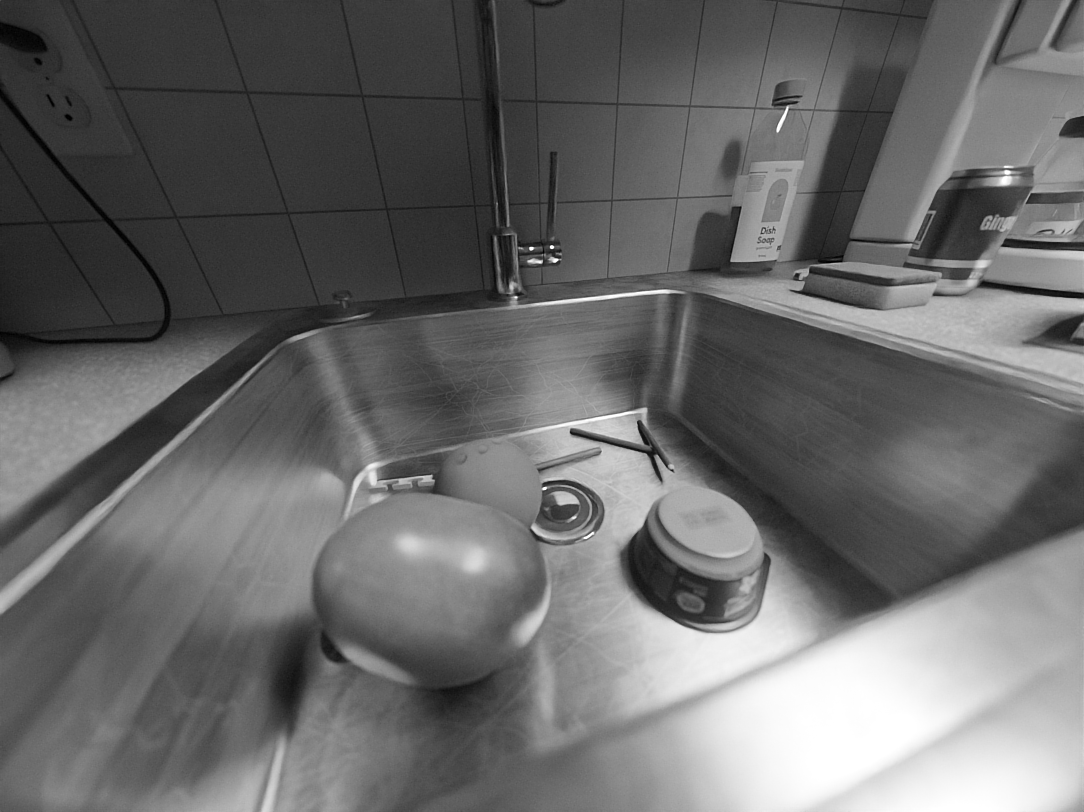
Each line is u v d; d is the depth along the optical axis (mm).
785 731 75
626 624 256
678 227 540
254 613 208
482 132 416
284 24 335
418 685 190
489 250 409
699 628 250
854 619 253
